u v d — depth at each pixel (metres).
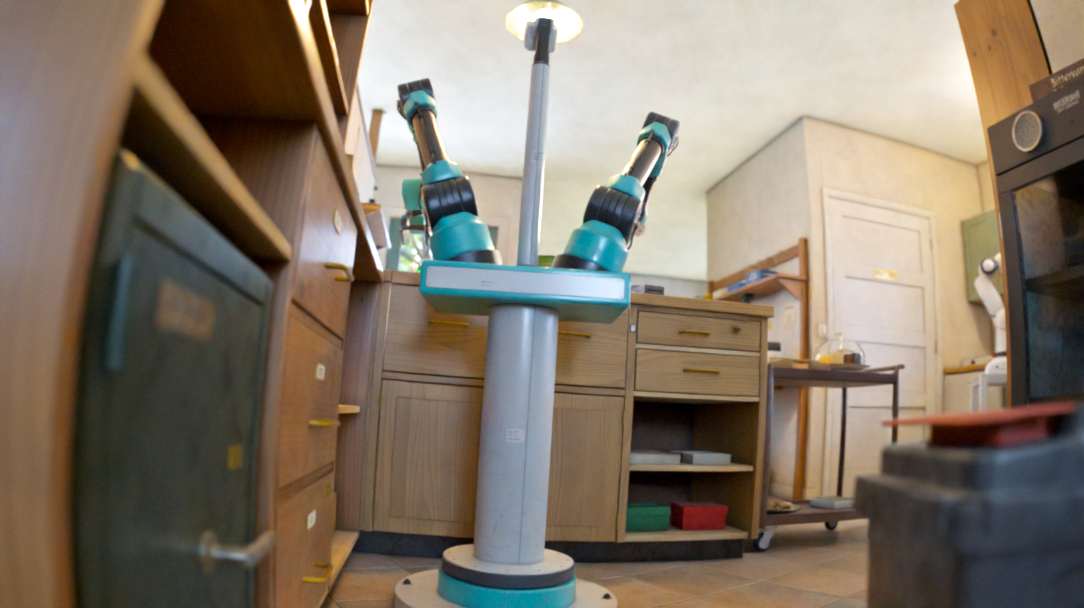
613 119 4.494
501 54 3.705
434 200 1.569
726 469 2.148
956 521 0.351
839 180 4.074
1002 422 0.396
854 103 3.816
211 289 0.533
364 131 3.666
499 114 4.532
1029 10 1.273
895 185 4.167
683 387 2.144
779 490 4.010
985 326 4.148
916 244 4.141
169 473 0.446
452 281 1.445
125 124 0.376
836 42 3.171
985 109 1.507
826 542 2.366
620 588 1.720
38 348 0.259
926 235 4.156
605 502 2.039
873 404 3.861
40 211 0.269
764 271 4.262
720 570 1.947
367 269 1.787
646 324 2.155
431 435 1.978
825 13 2.927
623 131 4.680
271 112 0.800
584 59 3.707
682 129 4.553
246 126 0.811
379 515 1.914
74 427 0.301
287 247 0.771
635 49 3.545
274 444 0.757
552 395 1.517
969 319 4.123
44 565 0.242
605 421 2.077
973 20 1.516
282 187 0.807
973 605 0.337
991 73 1.467
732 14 3.082
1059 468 0.343
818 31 3.101
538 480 1.451
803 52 3.334
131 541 0.368
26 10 0.281
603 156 5.181
